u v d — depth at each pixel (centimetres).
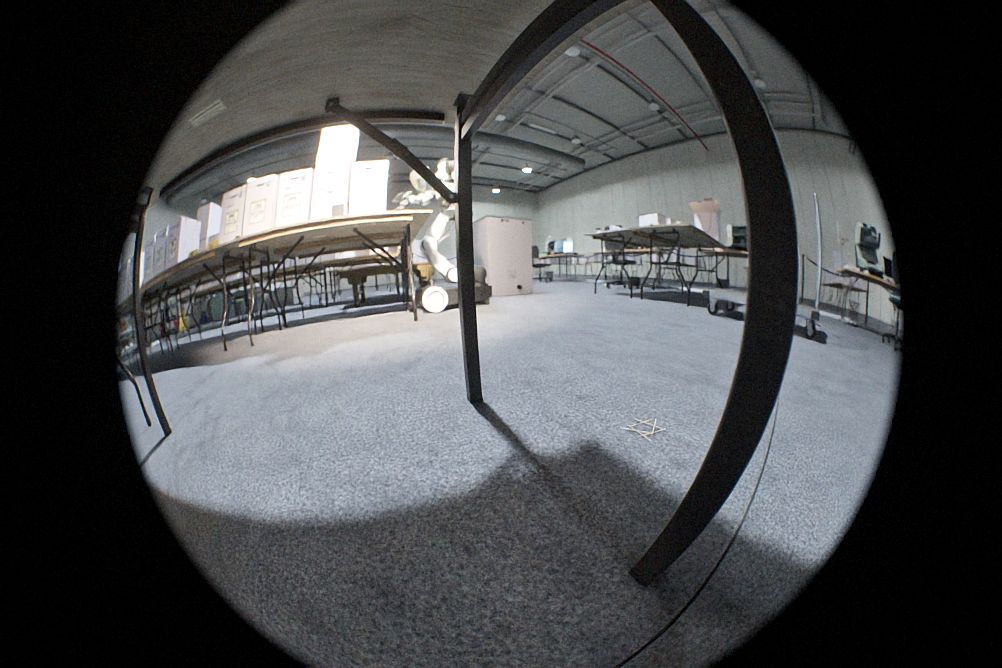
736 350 71.0
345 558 14.4
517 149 1080.0
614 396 52.3
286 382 57.3
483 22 15.2
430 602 11.9
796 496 10.1
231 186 639.4
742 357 8.3
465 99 37.5
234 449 22.8
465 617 10.7
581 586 13.8
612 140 1065.9
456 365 76.1
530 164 1619.0
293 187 98.2
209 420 26.0
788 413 27.6
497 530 22.2
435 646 6.7
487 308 195.3
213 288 183.6
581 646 6.6
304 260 279.6
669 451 31.6
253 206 82.5
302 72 12.8
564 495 27.1
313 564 11.5
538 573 16.1
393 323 149.4
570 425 43.3
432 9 10.5
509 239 285.4
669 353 76.4
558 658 5.6
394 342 104.3
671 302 214.4
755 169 5.4
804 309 67.6
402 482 29.0
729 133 5.8
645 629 6.4
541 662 5.3
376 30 11.6
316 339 113.1
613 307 183.9
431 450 36.9
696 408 41.7
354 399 52.4
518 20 15.0
